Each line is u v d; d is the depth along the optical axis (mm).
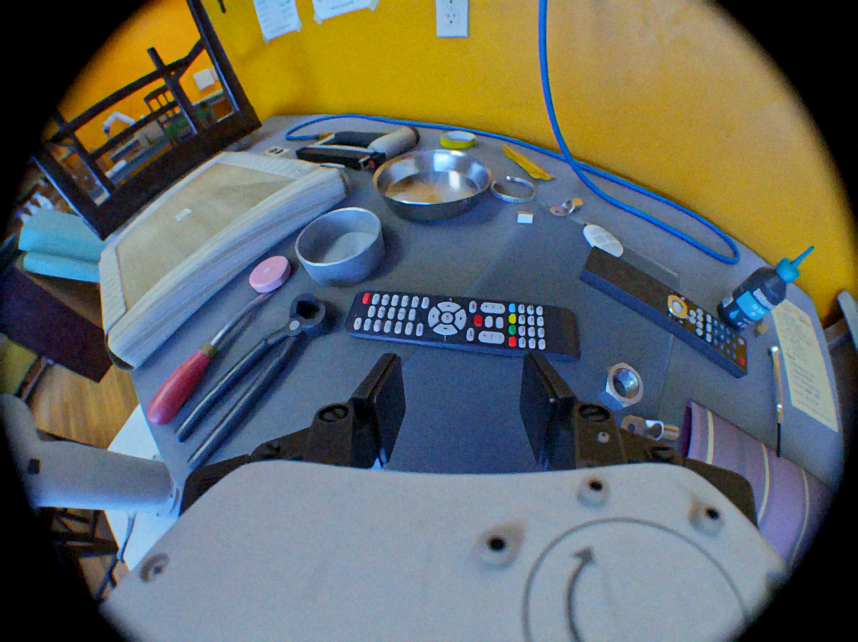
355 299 236
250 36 487
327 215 275
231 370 203
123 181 2644
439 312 220
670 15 145
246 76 652
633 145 334
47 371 1120
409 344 225
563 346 196
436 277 262
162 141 1896
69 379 1077
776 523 95
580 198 334
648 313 219
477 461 174
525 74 344
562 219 306
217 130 446
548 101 244
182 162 419
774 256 263
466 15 292
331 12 366
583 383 198
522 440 180
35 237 542
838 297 179
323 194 304
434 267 269
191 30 2004
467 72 392
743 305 186
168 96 2490
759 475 120
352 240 295
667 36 171
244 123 489
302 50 488
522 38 291
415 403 199
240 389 209
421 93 479
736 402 171
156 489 272
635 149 337
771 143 169
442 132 475
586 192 344
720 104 191
